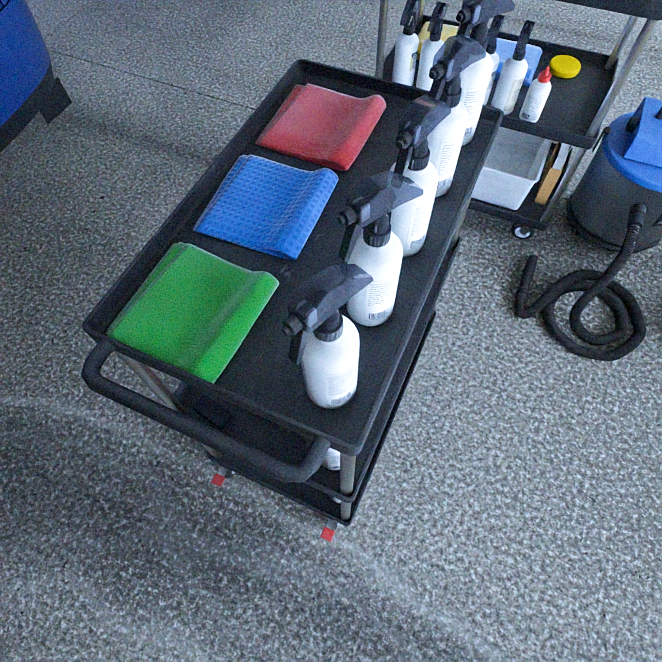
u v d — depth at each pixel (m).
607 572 1.322
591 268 1.825
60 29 2.721
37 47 1.833
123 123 2.305
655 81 2.370
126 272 0.747
